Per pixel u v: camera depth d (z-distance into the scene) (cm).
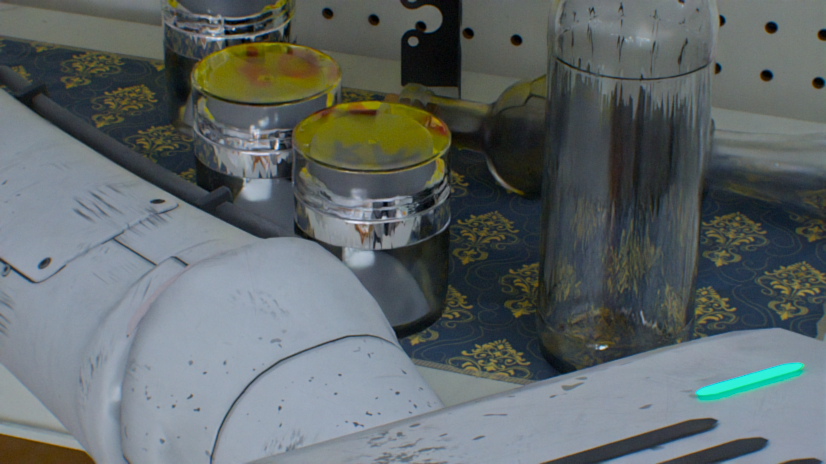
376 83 104.0
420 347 82.6
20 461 104.8
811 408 19.4
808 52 101.3
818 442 18.5
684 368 21.2
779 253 89.3
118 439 52.4
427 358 81.9
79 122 66.0
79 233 57.2
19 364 57.5
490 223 91.4
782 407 19.5
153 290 52.3
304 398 48.8
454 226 91.1
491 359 81.8
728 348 21.7
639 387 20.8
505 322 84.3
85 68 105.0
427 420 20.6
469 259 88.7
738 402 19.9
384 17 107.8
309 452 20.2
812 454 18.2
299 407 48.7
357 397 49.0
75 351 53.6
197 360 49.9
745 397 20.0
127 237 56.5
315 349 49.9
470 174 95.4
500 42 106.4
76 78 104.0
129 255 55.6
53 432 83.1
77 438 55.5
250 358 49.6
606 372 21.4
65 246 56.8
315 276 51.7
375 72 105.1
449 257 88.8
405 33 102.4
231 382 49.4
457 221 91.5
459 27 101.4
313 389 49.0
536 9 104.9
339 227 80.0
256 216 58.7
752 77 102.9
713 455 18.4
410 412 49.0
